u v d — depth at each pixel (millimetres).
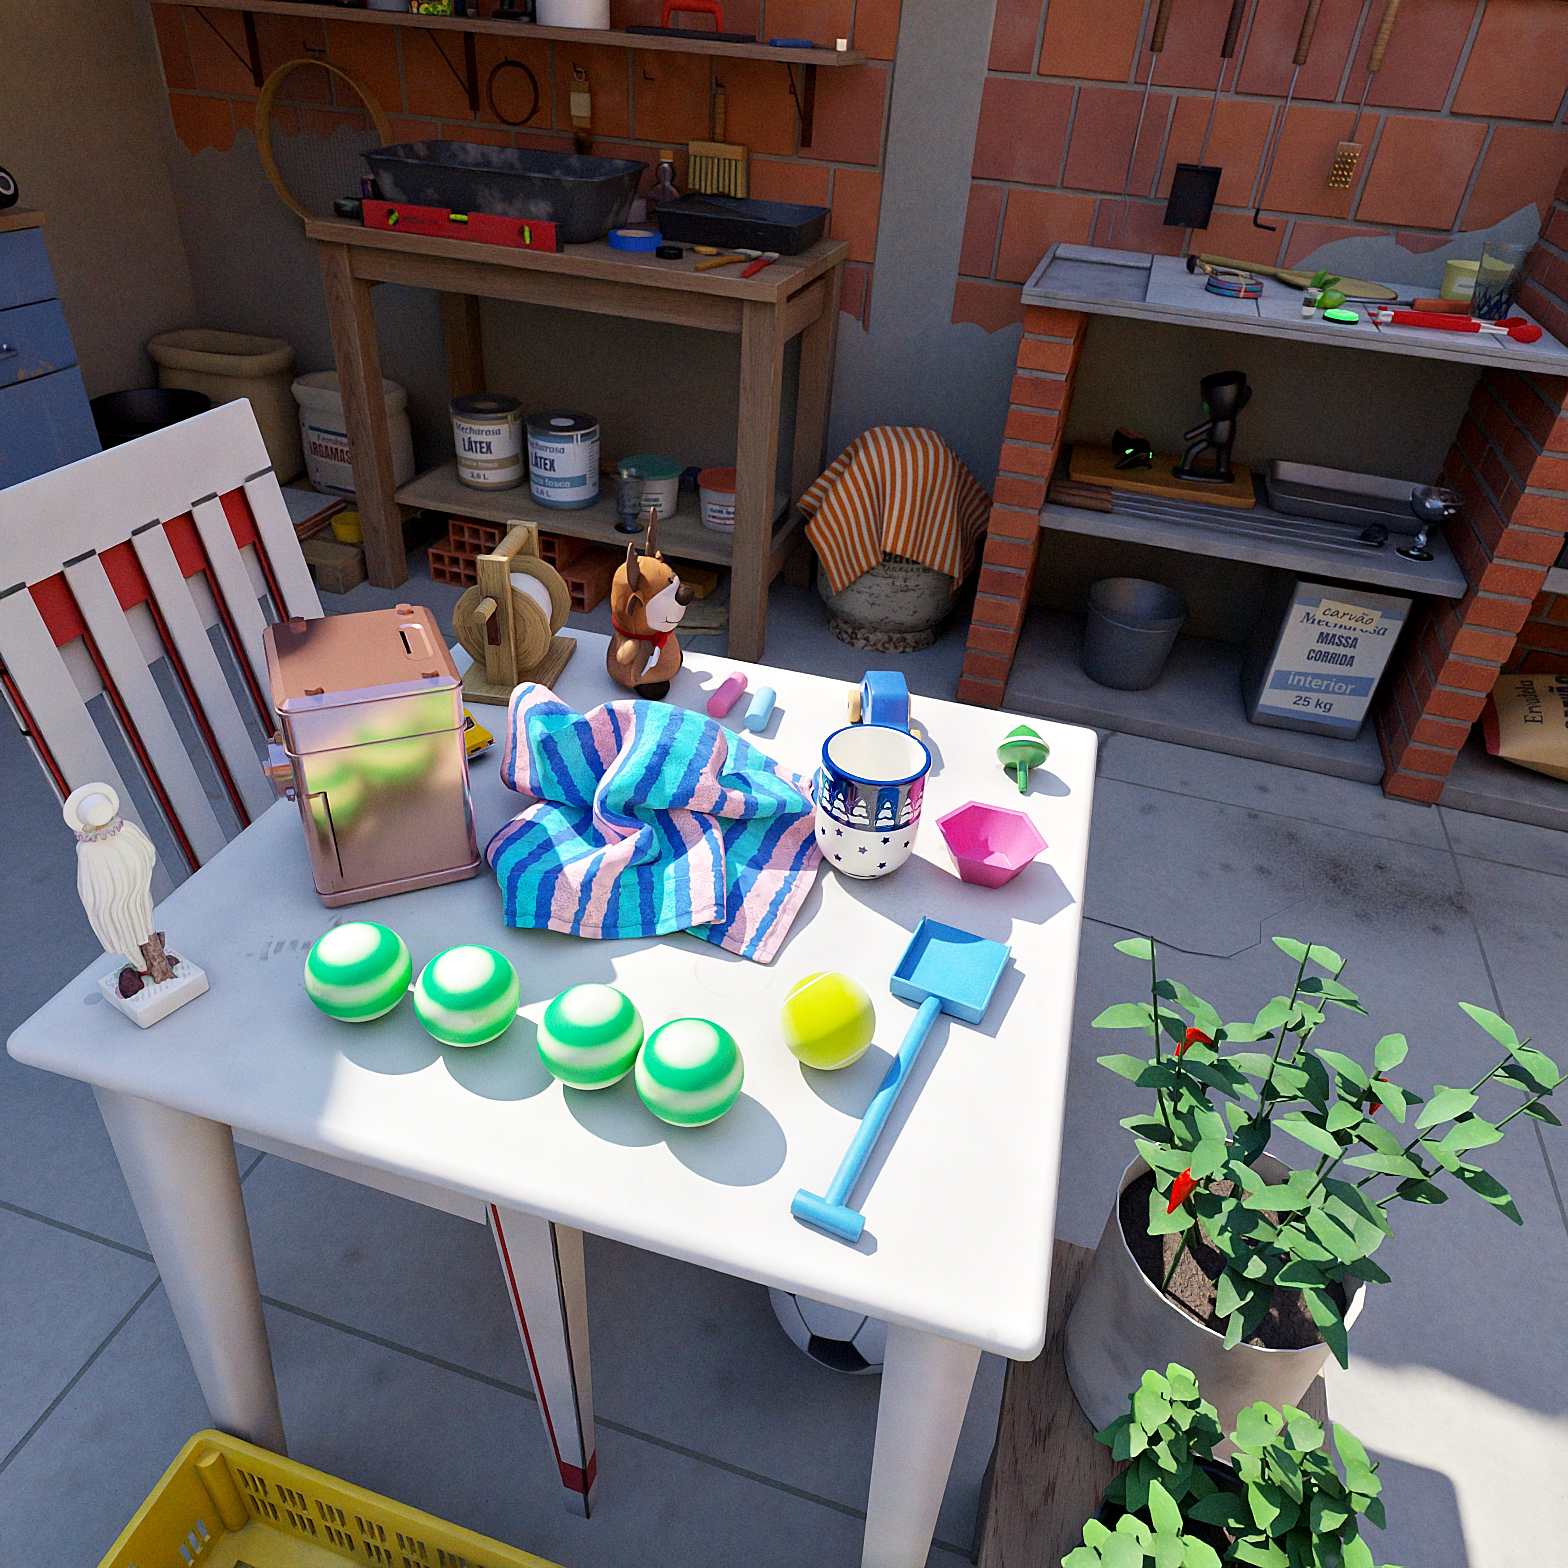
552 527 2698
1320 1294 665
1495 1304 1447
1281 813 2329
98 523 901
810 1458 1238
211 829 1030
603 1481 1205
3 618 832
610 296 2327
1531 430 2046
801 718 1160
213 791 2147
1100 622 2557
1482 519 2180
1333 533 2349
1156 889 2097
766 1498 1202
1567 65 2107
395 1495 1181
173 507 968
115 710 950
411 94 2753
